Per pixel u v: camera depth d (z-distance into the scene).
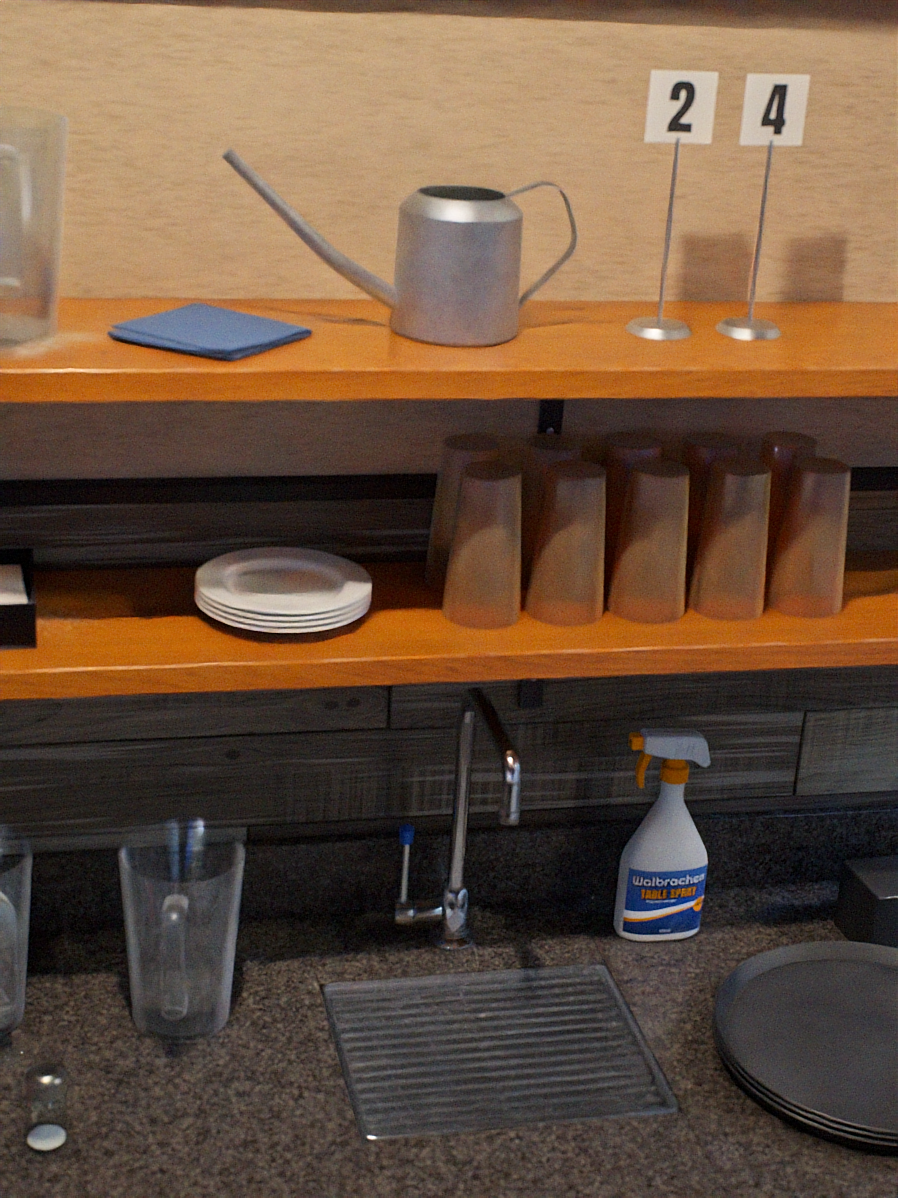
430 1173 1.892
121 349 1.825
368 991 2.186
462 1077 2.054
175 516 2.108
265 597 1.991
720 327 2.025
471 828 2.334
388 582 2.120
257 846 2.265
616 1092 2.040
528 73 2.017
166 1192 1.843
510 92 2.020
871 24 2.077
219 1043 2.068
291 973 2.200
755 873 2.435
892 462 2.288
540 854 2.354
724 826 2.397
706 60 2.052
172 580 2.089
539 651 1.970
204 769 2.233
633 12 2.016
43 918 2.239
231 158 1.843
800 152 2.115
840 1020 2.140
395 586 2.110
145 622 1.979
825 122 2.108
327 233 2.035
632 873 2.269
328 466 2.136
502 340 1.924
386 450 2.143
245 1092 1.993
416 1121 1.975
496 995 2.199
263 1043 2.073
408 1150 1.922
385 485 2.131
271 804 2.270
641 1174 1.909
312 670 1.920
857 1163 1.944
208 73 1.946
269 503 2.126
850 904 2.322
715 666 2.020
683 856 2.268
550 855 2.358
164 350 1.830
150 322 1.889
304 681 1.923
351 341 1.901
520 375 1.848
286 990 2.168
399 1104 2.005
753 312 2.116
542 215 2.079
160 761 2.217
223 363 1.801
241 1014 2.120
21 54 1.900
